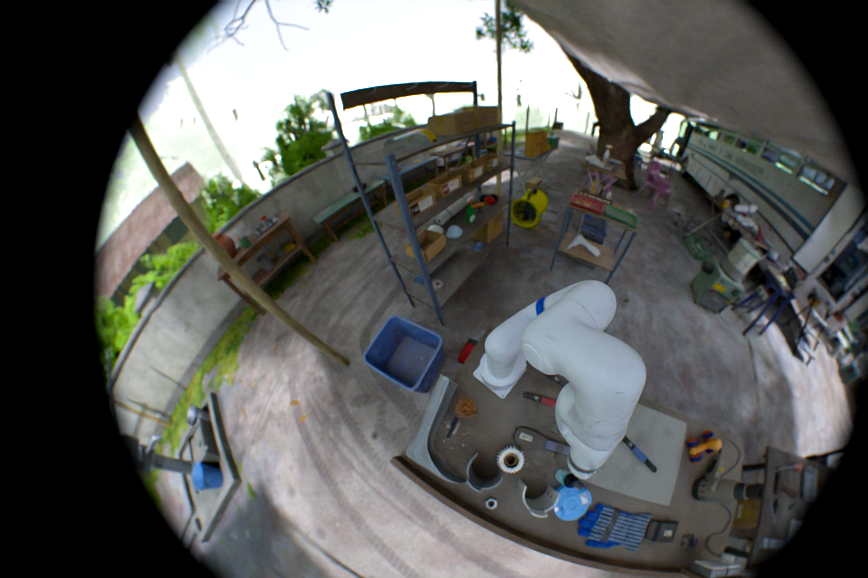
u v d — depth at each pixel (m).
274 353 1.391
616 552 0.235
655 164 2.768
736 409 0.882
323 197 2.354
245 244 1.286
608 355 0.166
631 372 0.149
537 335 0.225
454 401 0.576
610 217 1.300
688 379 1.178
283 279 2.058
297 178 1.868
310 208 2.242
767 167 1.239
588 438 0.209
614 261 2.084
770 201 1.305
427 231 1.331
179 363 0.788
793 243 0.892
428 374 1.178
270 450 0.838
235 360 1.269
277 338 1.499
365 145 2.524
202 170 3.049
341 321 1.653
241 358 1.298
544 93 13.519
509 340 0.406
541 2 0.445
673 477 0.337
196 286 1.015
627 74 1.230
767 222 1.413
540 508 0.319
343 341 1.524
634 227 1.225
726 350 1.260
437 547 0.639
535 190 2.226
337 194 2.540
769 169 1.200
